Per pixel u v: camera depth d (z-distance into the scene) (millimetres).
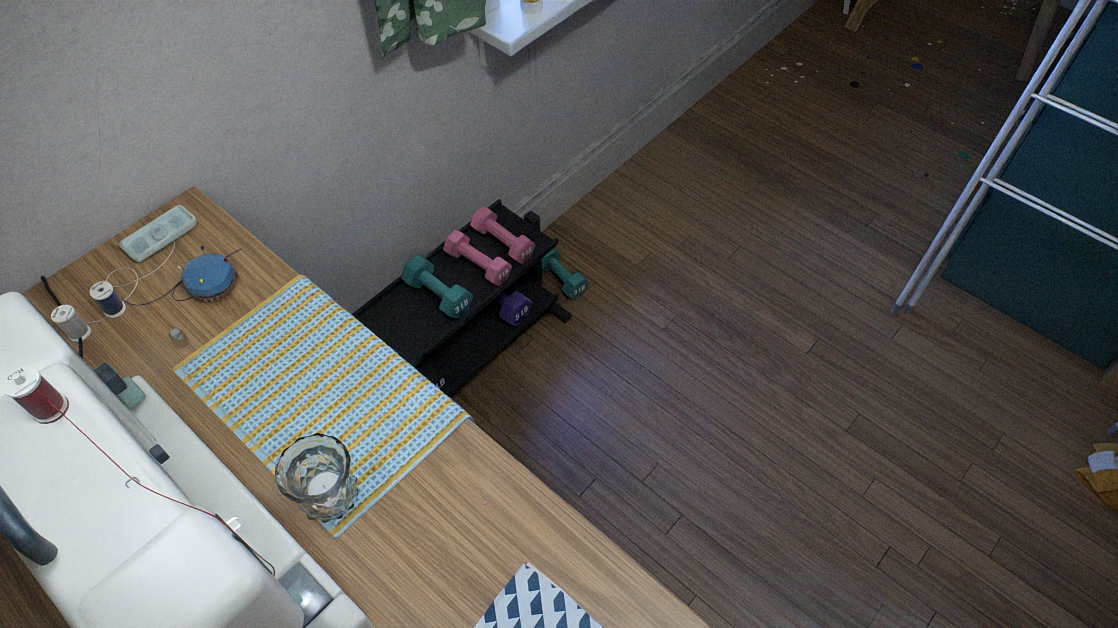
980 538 1638
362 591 846
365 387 986
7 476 620
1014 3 2694
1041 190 1695
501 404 1824
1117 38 1420
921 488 1701
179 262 1105
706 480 1715
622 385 1851
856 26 2592
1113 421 1790
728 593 1578
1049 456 1742
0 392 664
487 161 1776
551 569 858
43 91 973
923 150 2291
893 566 1606
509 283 1653
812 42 2580
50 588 573
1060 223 1712
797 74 2488
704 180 2227
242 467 928
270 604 600
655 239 2105
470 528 885
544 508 898
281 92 1244
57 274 1094
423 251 1782
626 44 1950
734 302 1985
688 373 1868
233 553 583
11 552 872
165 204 1168
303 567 777
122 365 1009
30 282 1101
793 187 2210
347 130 1398
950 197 2185
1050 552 1621
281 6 1159
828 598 1571
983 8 2680
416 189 1639
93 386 727
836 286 2012
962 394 1832
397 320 1607
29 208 1041
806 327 1941
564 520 890
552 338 1927
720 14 2245
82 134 1040
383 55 1285
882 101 2413
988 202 1800
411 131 1527
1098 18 1422
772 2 2456
